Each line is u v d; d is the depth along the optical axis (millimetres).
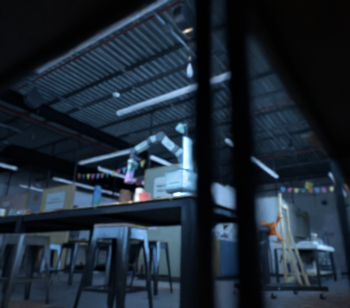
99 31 552
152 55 5488
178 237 6011
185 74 6034
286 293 4141
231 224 320
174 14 3480
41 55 645
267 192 14227
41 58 640
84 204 9637
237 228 315
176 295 3635
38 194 13227
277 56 585
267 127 8397
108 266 4315
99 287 2239
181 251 2231
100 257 9777
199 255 287
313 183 13167
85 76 6203
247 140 340
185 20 3443
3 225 4546
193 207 308
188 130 8708
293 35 585
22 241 2728
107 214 3147
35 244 2816
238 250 307
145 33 5012
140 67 5839
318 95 792
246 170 329
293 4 515
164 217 3430
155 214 3217
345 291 4614
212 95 354
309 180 13302
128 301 3034
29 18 560
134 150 3012
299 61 660
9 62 688
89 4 525
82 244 5060
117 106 7354
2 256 2860
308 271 6116
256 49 5269
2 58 675
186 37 5028
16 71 698
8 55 664
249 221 309
